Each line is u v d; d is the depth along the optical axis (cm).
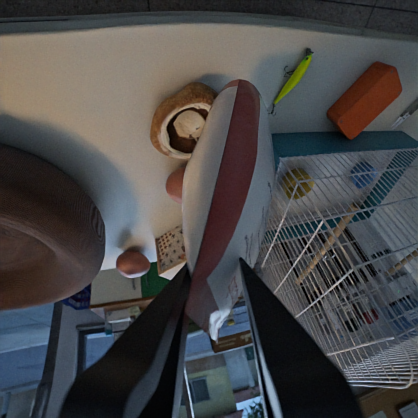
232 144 12.9
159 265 41.6
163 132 24.0
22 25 33.3
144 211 39.1
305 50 23.9
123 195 35.1
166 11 61.5
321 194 47.1
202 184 11.0
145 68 22.0
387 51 25.7
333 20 79.9
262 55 23.6
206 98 22.4
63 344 144.7
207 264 8.2
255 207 11.7
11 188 19.3
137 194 35.7
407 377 15.4
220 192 10.3
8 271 35.0
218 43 21.7
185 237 10.3
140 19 37.4
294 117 31.5
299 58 24.6
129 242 44.8
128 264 42.7
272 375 5.3
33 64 18.4
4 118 21.2
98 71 20.8
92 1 60.1
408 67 28.2
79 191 27.6
